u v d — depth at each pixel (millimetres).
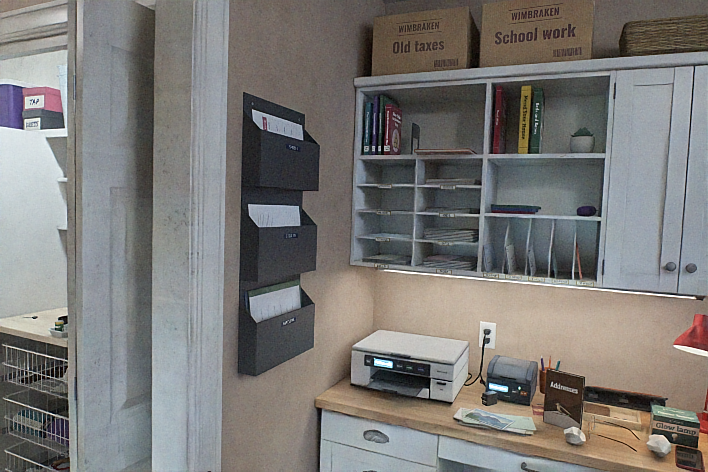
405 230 2282
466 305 2191
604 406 1816
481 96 2037
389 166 2299
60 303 2605
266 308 1500
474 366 2189
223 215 1290
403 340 2096
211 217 1255
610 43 1908
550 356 1942
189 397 1242
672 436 1579
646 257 1641
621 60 1609
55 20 1647
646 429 1681
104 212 1260
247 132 1365
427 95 2057
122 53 1281
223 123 1268
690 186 1573
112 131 1273
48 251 2527
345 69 1942
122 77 1286
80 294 1224
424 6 2203
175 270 1233
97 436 1279
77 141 1203
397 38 1943
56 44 1676
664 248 1611
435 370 1859
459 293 2201
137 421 1391
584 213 1751
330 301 1946
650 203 1628
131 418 1372
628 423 1678
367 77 1980
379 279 2356
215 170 1257
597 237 1858
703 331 1568
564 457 1511
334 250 1951
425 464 1728
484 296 2156
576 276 1838
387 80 1945
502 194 2097
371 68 2178
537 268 2053
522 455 1583
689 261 1584
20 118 2702
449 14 1862
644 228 1639
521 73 1741
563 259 2010
